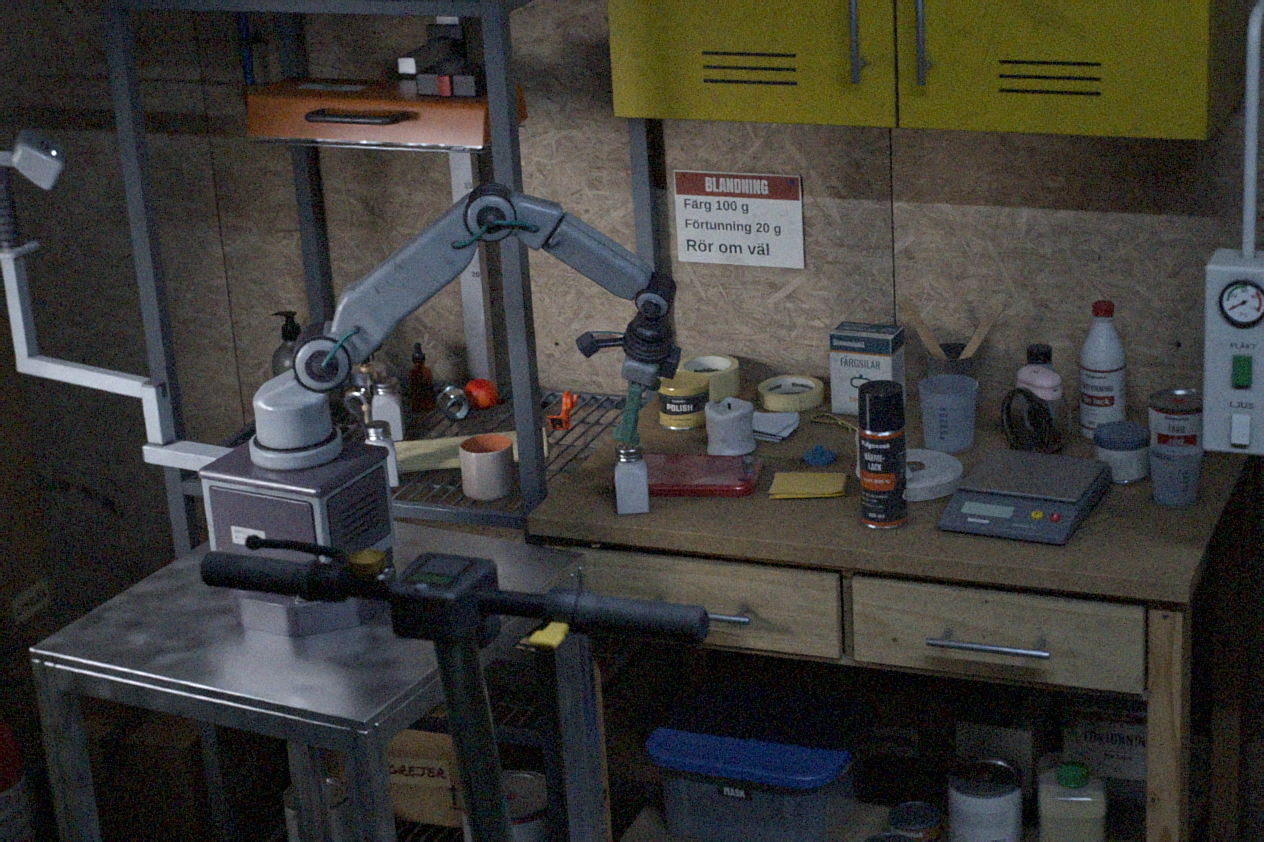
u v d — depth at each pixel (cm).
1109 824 389.2
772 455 381.7
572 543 367.7
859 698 407.1
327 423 342.3
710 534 355.7
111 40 372.9
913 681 408.9
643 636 216.1
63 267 456.0
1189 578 332.8
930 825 384.6
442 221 332.9
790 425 389.7
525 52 406.9
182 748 435.8
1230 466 367.1
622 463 361.9
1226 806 398.6
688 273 410.1
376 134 380.9
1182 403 370.0
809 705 399.0
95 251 452.1
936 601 346.8
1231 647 388.8
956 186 388.0
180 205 441.9
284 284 439.7
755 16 359.3
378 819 323.8
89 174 446.7
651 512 364.1
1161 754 343.9
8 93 447.0
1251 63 298.8
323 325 340.2
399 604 219.6
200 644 341.9
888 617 350.4
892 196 393.3
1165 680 339.8
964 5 347.5
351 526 340.9
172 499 398.8
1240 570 383.8
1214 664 390.8
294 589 227.6
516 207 332.2
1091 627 339.5
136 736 440.2
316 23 419.2
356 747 321.5
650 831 395.6
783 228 400.6
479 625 227.3
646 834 394.8
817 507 362.2
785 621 356.7
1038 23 344.5
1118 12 340.0
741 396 405.9
